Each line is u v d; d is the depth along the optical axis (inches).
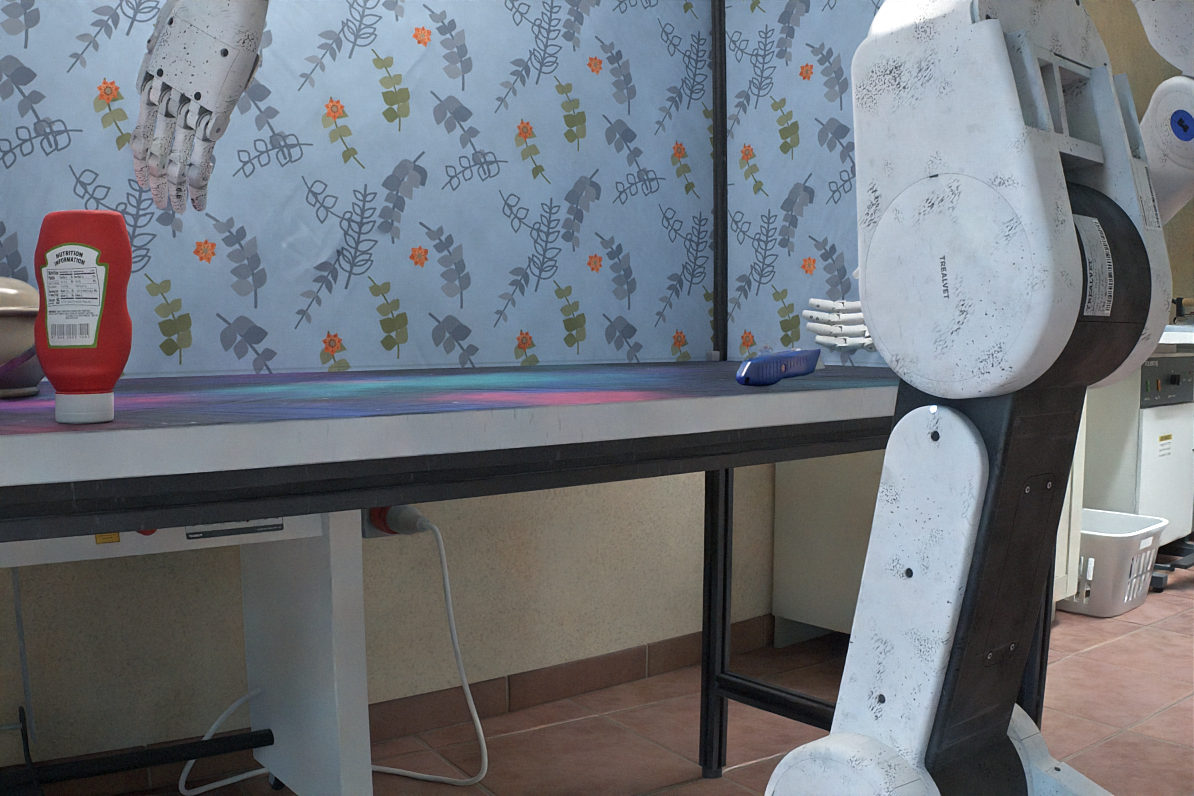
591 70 74.64
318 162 62.55
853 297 73.62
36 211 52.48
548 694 101.03
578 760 87.32
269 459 31.40
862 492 109.14
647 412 40.40
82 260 29.22
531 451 37.74
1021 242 25.51
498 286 70.87
